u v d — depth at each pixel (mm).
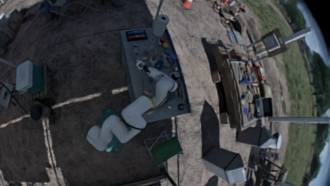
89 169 1745
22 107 1487
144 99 618
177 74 891
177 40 1836
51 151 1685
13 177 1585
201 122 1888
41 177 1664
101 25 1718
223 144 1945
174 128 1847
